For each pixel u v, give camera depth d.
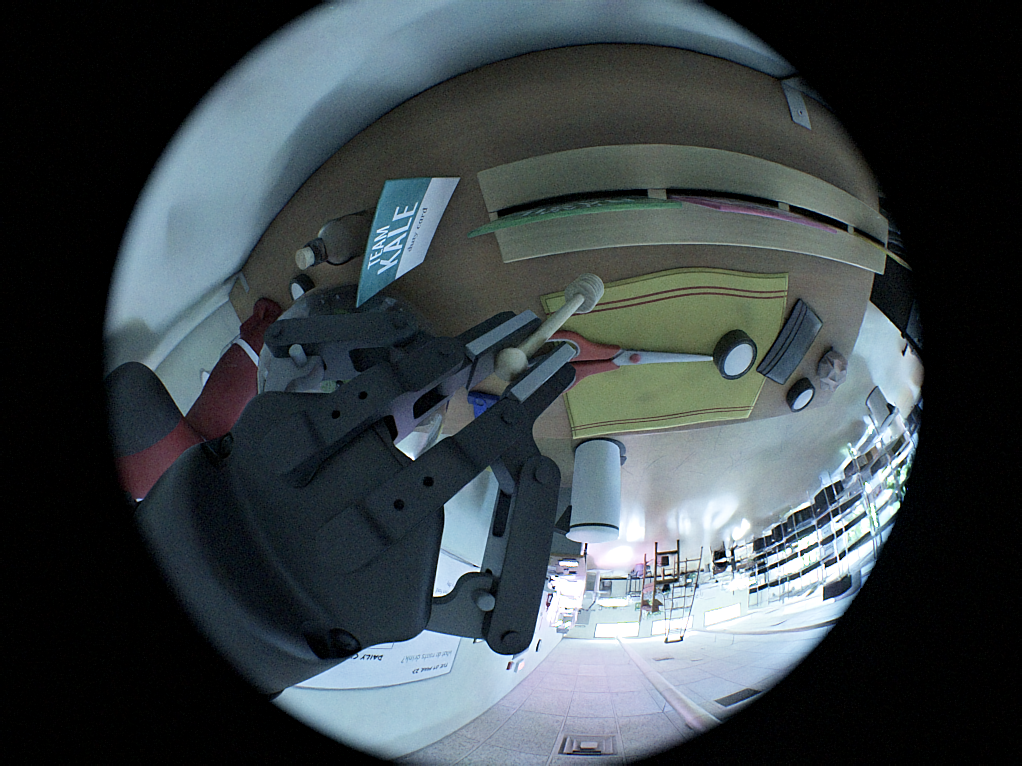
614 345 0.230
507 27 0.051
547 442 1.907
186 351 0.245
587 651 4.042
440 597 0.050
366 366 0.088
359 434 0.058
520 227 0.144
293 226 0.209
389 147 0.149
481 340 0.088
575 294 0.146
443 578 1.112
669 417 0.273
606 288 0.200
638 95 0.091
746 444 1.479
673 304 0.191
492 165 0.155
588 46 0.069
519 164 0.117
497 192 0.131
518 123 0.129
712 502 2.182
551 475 0.066
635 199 0.092
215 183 0.052
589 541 1.385
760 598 3.686
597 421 0.303
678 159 0.090
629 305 0.204
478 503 1.664
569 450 1.919
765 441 1.408
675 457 1.738
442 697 0.630
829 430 1.091
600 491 1.430
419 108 0.124
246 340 0.269
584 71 0.088
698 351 0.211
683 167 0.092
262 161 0.081
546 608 3.277
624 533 3.134
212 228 0.094
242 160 0.059
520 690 1.557
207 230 0.088
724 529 2.839
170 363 0.193
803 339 0.150
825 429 1.107
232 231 0.137
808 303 0.132
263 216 0.173
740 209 0.059
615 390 0.267
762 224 0.091
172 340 0.172
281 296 0.292
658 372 0.239
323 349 0.070
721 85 0.053
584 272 0.198
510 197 0.132
